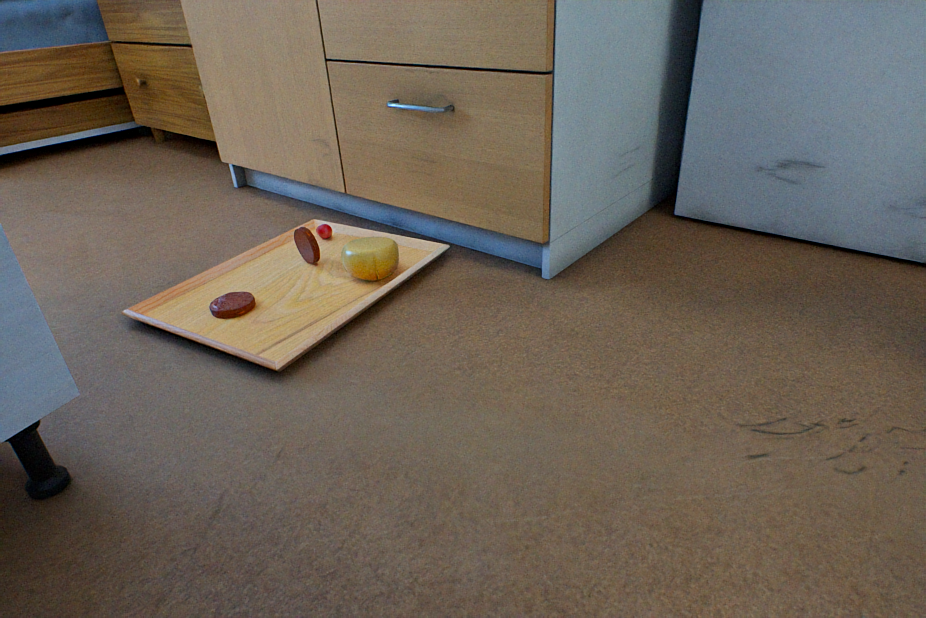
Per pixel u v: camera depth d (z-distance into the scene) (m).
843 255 1.052
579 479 0.618
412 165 1.092
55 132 1.967
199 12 1.323
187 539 0.574
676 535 0.552
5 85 1.780
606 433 0.677
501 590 0.511
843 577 0.507
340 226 1.231
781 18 0.977
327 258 1.118
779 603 0.489
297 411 0.739
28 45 1.823
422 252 1.122
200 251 1.207
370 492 0.616
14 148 1.889
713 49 1.061
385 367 0.814
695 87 1.107
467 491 0.611
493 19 0.860
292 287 1.017
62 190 1.636
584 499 0.594
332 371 0.811
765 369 0.769
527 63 0.855
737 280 0.988
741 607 0.487
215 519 0.594
